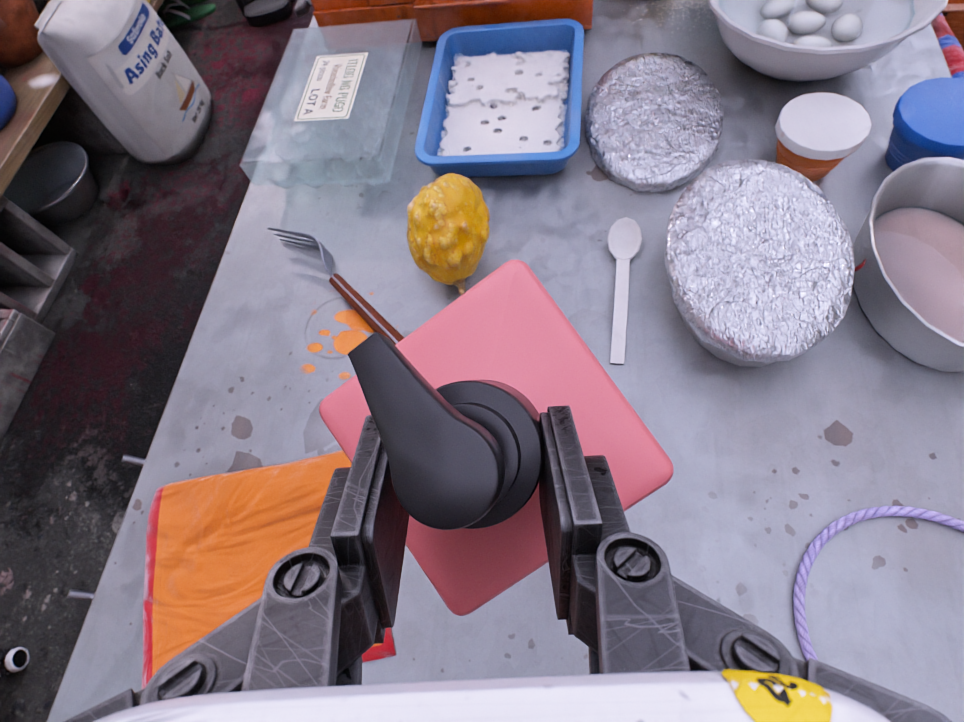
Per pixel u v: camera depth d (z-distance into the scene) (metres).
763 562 0.303
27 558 1.234
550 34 0.497
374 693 0.060
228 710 0.059
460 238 0.370
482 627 0.309
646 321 0.379
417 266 0.390
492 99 0.483
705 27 0.503
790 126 0.386
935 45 0.453
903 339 0.330
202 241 1.596
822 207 0.347
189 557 0.348
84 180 1.665
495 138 0.466
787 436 0.331
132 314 1.511
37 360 1.470
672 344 0.368
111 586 0.350
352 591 0.095
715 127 0.431
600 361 0.370
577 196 0.437
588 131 0.449
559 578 0.105
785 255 0.337
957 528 0.293
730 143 0.438
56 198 1.772
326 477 0.351
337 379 0.394
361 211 0.463
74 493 1.290
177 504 0.359
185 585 0.341
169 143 1.666
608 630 0.080
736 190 0.364
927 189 0.369
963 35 1.207
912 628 0.280
